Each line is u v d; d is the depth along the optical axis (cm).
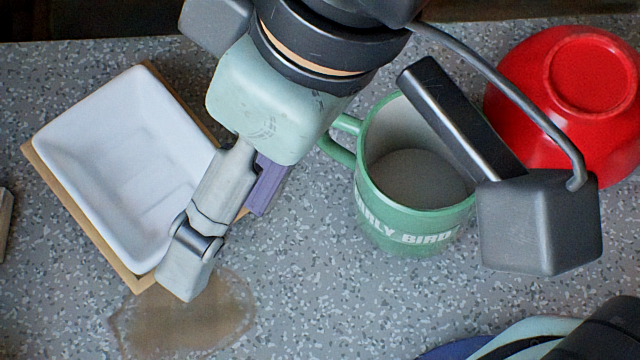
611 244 66.8
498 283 65.8
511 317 65.1
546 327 46.1
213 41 30.4
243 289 65.4
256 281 65.6
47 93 69.8
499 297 65.5
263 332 64.5
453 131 26.7
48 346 64.1
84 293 65.2
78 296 65.1
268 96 28.3
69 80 70.1
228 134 69.0
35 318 64.6
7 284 65.3
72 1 104.9
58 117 64.0
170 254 35.1
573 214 25.8
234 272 65.8
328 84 28.4
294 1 27.2
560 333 46.0
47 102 69.6
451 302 65.3
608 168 65.6
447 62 71.0
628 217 67.4
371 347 64.3
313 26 26.4
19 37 106.0
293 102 28.3
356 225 67.0
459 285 65.7
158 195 65.1
